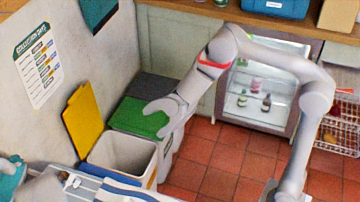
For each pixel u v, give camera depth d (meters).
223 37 0.762
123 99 1.999
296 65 0.741
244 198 2.081
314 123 0.800
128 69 2.152
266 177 2.185
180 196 2.086
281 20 1.793
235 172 2.208
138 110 1.931
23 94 1.291
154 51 2.209
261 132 2.401
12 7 1.115
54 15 1.352
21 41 1.213
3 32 1.128
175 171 2.209
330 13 1.680
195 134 2.421
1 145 1.244
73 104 1.556
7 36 1.148
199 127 2.465
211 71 0.835
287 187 0.969
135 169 2.007
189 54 2.130
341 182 2.165
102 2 1.531
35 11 1.246
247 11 1.820
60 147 1.621
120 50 1.981
